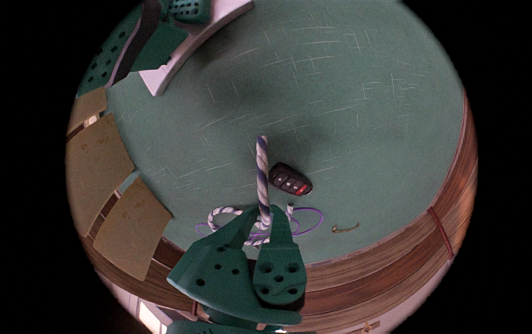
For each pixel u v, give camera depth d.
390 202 0.213
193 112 0.122
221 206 0.210
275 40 0.083
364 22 0.052
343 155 0.148
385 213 0.241
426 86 0.068
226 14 0.053
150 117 0.119
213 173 0.168
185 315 0.594
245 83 0.107
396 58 0.066
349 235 0.290
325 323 0.183
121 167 0.132
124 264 0.063
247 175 0.168
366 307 0.166
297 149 0.146
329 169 0.160
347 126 0.127
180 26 0.051
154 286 0.204
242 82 0.107
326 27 0.068
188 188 0.189
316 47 0.084
